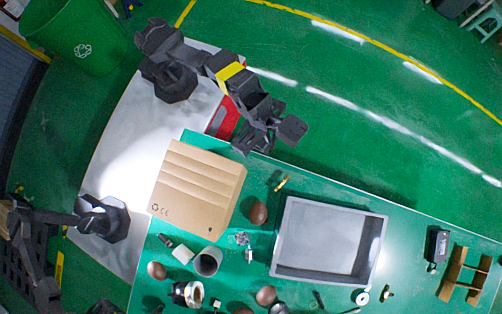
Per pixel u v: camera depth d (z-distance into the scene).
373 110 1.578
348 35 1.659
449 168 1.543
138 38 0.431
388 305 0.667
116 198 0.797
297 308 0.663
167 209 0.498
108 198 0.789
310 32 1.648
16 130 1.477
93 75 1.509
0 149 1.403
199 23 1.636
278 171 0.719
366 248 0.687
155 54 0.435
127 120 0.840
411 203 1.498
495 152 1.584
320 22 1.666
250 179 0.714
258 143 0.449
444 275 0.683
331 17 1.679
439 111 1.604
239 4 1.670
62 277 1.334
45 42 0.904
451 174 1.537
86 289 1.336
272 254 0.686
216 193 0.506
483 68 1.710
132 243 0.779
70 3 0.822
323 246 0.685
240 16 1.652
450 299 0.669
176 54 0.421
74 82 1.550
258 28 1.639
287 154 1.517
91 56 1.276
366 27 1.680
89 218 0.625
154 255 0.673
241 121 1.537
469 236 0.705
